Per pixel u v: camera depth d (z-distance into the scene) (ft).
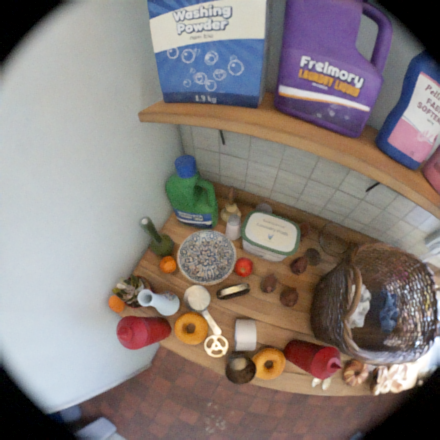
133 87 0.915
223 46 0.523
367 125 0.826
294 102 0.650
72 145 0.703
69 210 0.825
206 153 1.833
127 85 0.859
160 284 1.639
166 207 2.043
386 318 0.919
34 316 0.560
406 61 0.311
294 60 0.489
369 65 0.318
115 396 2.213
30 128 0.411
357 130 0.580
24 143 0.410
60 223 0.774
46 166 0.585
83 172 0.852
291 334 1.296
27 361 0.374
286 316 1.412
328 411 1.798
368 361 0.551
